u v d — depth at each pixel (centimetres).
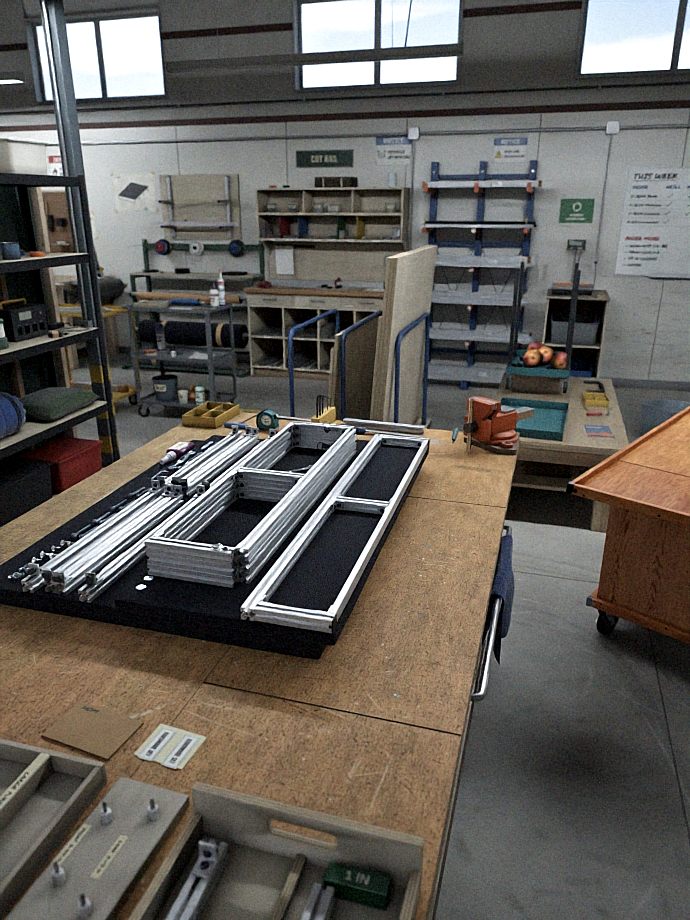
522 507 405.8
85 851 86.0
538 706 245.0
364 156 668.4
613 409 420.7
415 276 405.5
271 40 657.3
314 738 106.8
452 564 158.4
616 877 182.8
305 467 196.8
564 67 596.8
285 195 701.8
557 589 319.4
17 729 108.7
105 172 751.0
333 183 659.6
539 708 244.0
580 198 627.0
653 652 274.4
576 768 218.1
